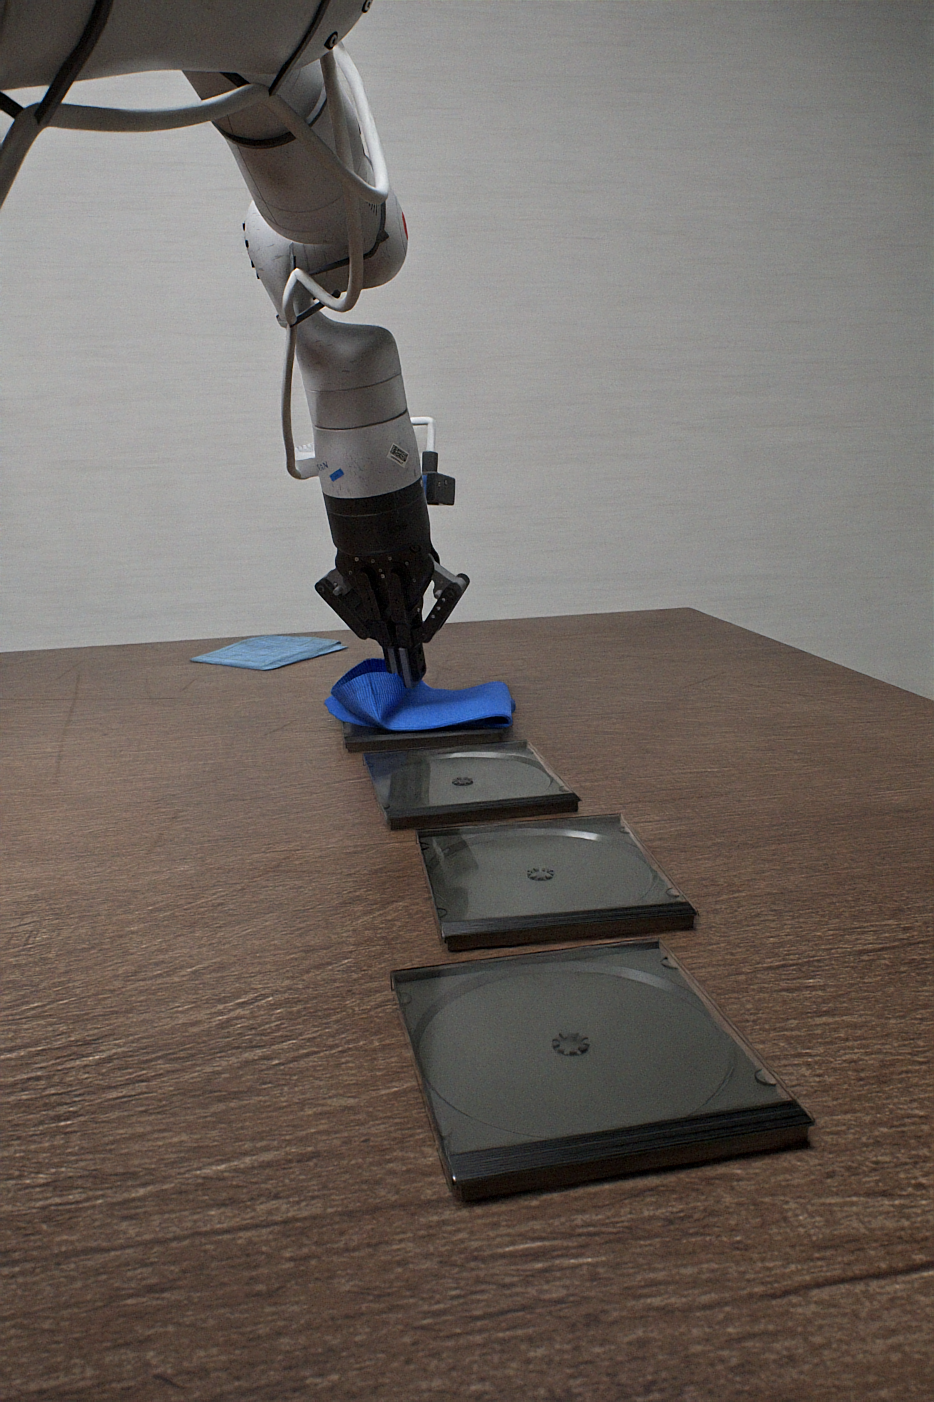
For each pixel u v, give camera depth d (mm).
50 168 1330
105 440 1410
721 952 504
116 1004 475
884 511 1637
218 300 1398
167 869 622
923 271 1566
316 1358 290
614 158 1451
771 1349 289
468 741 847
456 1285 313
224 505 1456
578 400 1514
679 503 1574
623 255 1481
